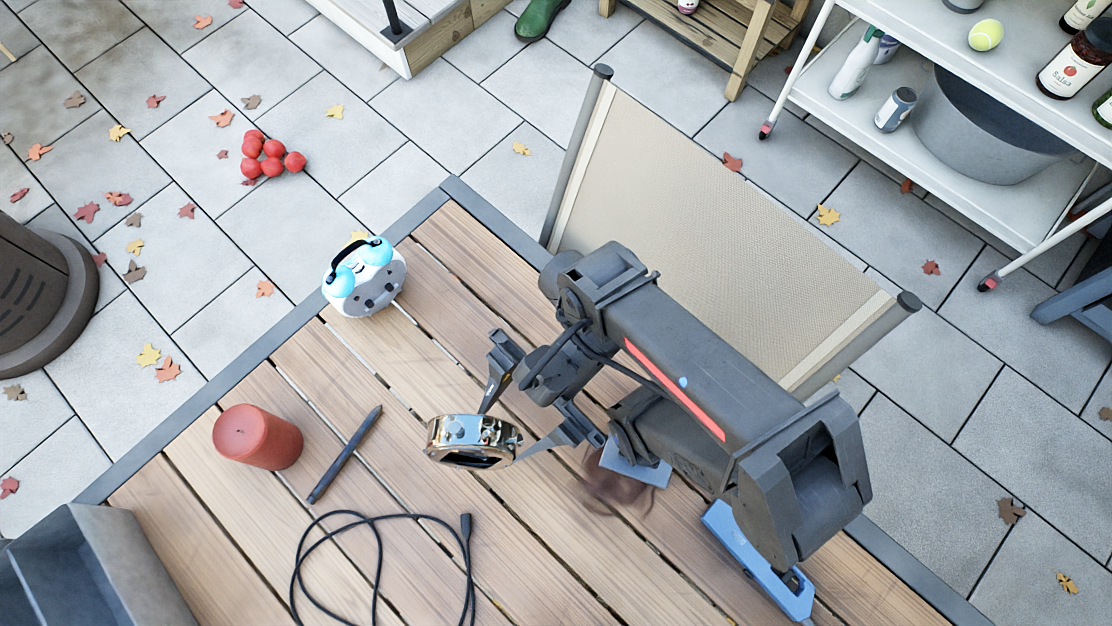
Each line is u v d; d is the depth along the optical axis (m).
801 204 1.769
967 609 0.712
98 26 2.073
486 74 1.965
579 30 2.032
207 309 1.667
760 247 0.714
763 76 1.950
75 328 1.621
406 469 0.782
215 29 2.062
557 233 0.956
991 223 1.510
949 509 1.447
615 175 0.811
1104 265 1.458
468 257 0.895
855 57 1.536
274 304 1.670
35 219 1.785
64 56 2.024
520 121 1.893
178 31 2.060
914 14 1.349
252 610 0.721
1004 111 1.595
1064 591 1.374
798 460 0.414
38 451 1.525
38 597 0.636
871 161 1.822
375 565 0.740
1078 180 1.556
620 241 0.871
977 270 1.683
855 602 0.717
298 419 0.809
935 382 1.564
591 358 0.599
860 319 0.666
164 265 1.720
